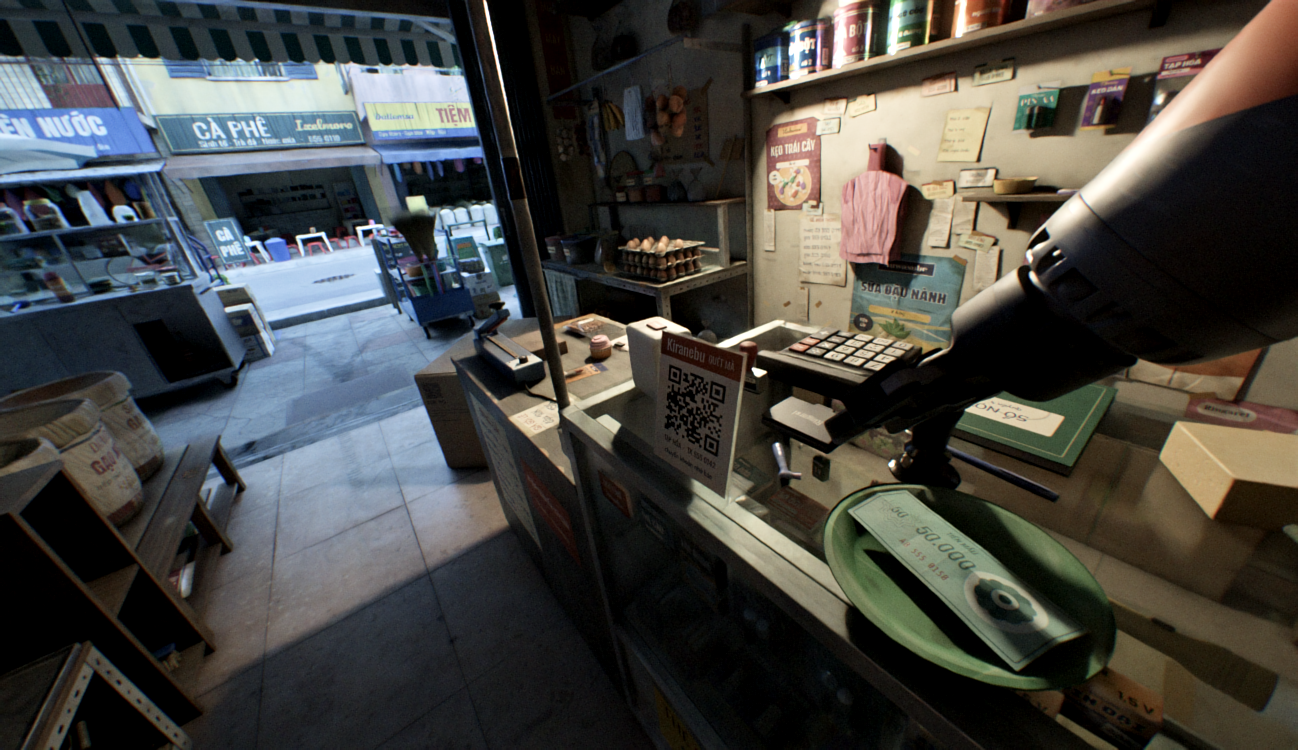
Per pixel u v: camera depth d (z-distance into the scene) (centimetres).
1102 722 39.4
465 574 142.0
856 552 34.0
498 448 116.6
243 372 347.6
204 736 103.6
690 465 43.5
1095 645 25.0
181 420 274.2
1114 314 19.2
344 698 109.2
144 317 279.1
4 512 79.5
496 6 236.2
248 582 147.0
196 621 123.8
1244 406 99.9
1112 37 97.3
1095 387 50.5
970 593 28.2
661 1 195.2
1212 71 16.2
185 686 109.8
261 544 163.6
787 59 152.9
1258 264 15.3
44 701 75.2
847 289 170.8
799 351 66.3
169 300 284.1
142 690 99.5
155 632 114.5
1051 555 31.0
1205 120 15.9
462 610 129.7
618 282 199.1
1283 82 14.0
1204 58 87.3
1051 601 27.6
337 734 101.7
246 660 120.9
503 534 156.9
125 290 292.0
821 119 155.8
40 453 104.5
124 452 153.3
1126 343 19.5
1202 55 87.4
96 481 128.8
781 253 189.9
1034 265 21.8
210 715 108.0
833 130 154.0
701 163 209.0
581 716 100.9
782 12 150.9
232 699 111.2
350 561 151.7
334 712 106.3
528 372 103.7
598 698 104.1
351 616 131.2
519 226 52.7
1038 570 30.9
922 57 122.6
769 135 175.0
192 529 160.7
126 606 109.4
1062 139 109.5
